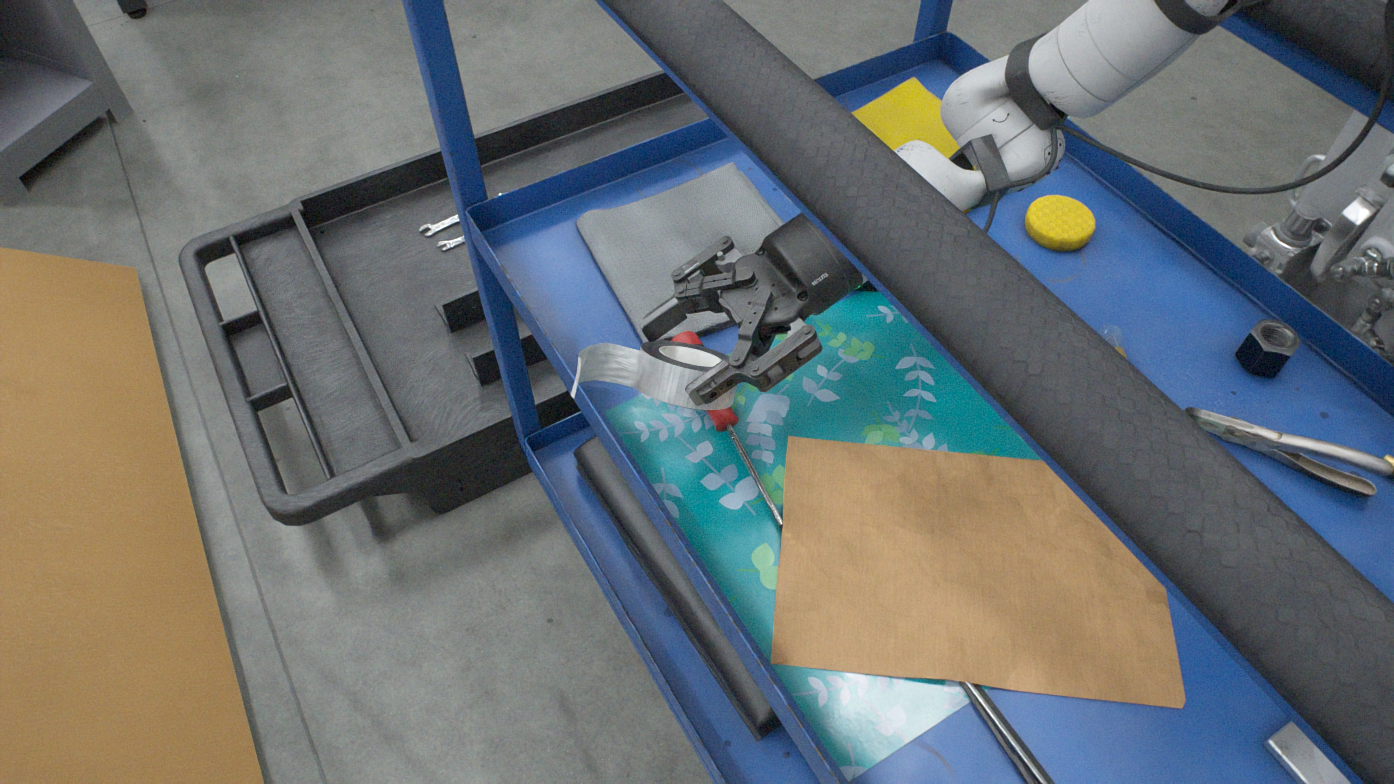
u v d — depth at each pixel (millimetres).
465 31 2351
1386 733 335
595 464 1267
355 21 2383
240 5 2437
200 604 1362
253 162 2043
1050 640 726
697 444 840
